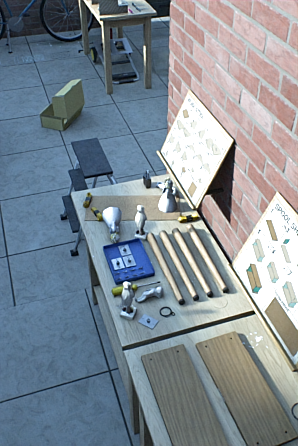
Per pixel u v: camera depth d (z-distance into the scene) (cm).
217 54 185.2
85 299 293.3
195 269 203.8
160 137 434.1
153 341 182.3
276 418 155.7
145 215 213.6
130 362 172.9
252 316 188.6
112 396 245.9
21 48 586.3
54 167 397.8
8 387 249.3
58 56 568.8
